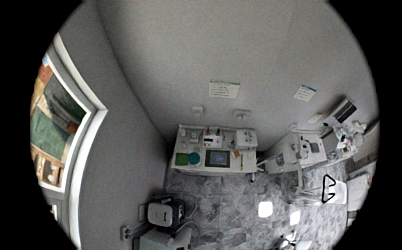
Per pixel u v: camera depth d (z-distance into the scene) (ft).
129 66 1.827
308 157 2.991
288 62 1.480
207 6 0.924
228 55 1.656
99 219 0.966
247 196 4.758
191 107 3.029
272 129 3.683
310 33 0.792
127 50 1.482
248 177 5.321
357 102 1.213
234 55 1.638
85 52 0.766
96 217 0.916
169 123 3.887
